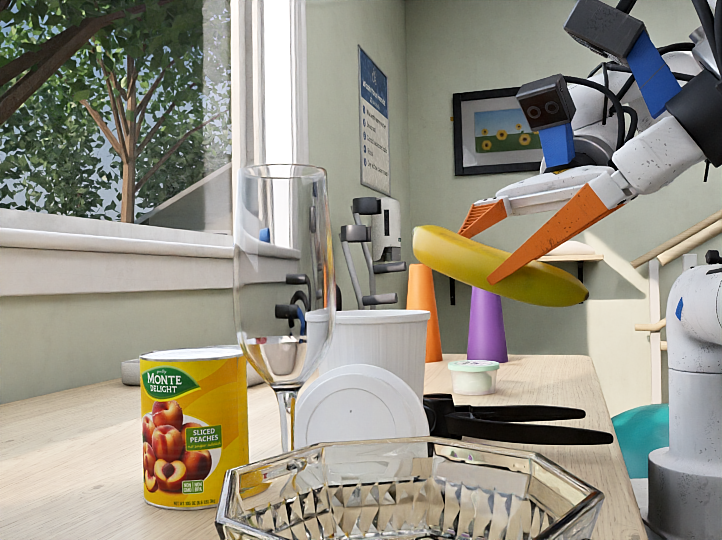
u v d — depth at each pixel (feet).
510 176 10.292
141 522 1.303
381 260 8.935
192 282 4.353
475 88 10.476
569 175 1.883
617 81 2.072
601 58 9.868
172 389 1.379
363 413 1.345
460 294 10.525
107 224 4.263
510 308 10.274
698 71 2.054
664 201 9.574
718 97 1.109
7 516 1.333
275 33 6.207
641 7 9.685
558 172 1.976
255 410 2.465
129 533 1.244
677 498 2.059
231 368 1.433
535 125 1.997
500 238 10.333
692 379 2.092
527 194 1.981
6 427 2.204
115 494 1.482
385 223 8.625
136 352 3.838
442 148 10.638
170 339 4.178
